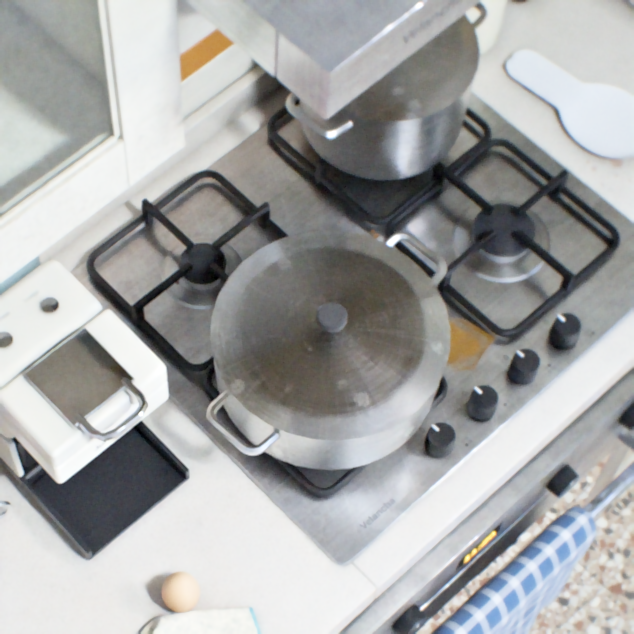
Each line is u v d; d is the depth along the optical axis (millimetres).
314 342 1585
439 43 1717
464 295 1766
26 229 1119
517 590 1909
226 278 1735
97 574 1629
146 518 1657
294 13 965
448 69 1701
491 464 1676
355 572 1623
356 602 1608
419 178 1842
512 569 1923
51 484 1665
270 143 1871
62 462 1457
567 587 2560
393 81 1694
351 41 960
